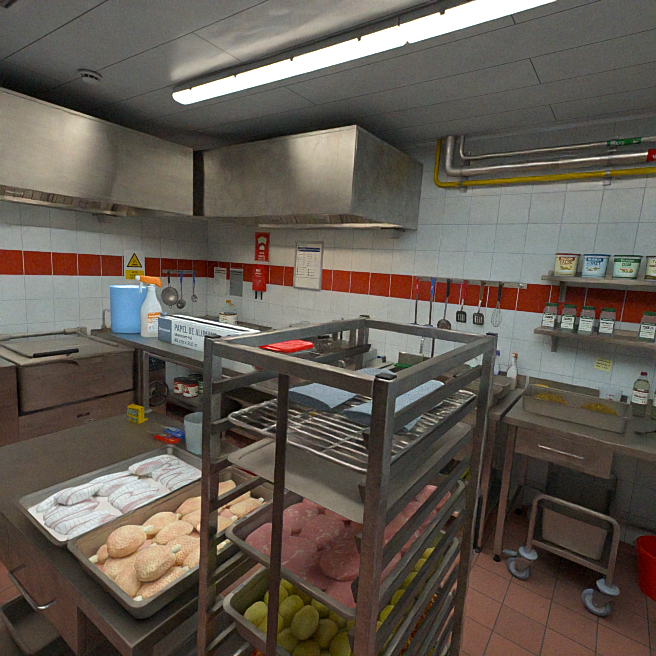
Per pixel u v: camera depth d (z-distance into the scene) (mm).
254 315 4454
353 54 1759
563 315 2585
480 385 1007
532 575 2388
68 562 1069
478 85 2164
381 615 874
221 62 2084
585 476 2776
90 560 1045
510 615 2103
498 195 2924
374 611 597
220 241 4661
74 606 1020
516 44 1769
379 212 2767
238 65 2102
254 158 2895
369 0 1532
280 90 2370
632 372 2576
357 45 1712
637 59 1851
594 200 2607
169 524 1168
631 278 2385
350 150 2444
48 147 2434
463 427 1022
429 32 1568
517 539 2694
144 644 879
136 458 1547
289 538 844
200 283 4789
